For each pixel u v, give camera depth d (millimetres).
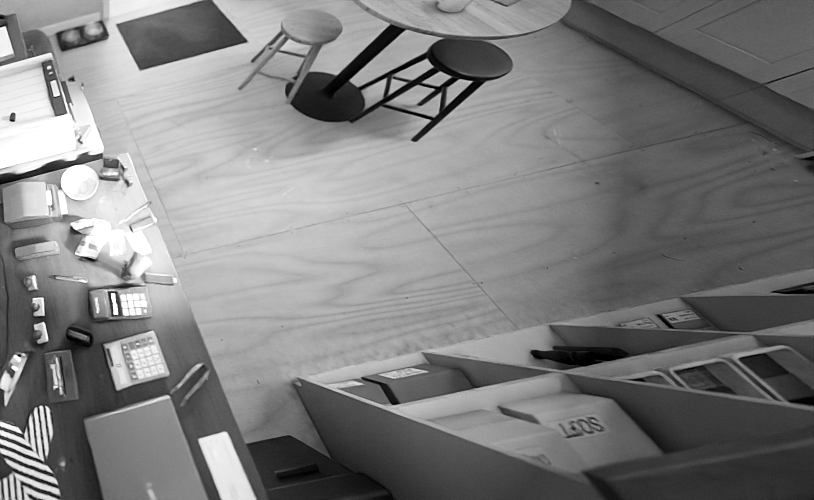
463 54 1328
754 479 425
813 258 1134
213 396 690
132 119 1982
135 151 1858
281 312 1327
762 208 1230
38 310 826
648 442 653
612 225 1284
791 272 1066
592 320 1082
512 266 1272
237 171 1683
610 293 1180
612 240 1259
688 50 1482
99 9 2450
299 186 1585
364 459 914
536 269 1254
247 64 2050
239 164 1702
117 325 793
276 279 1392
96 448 662
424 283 1293
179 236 1561
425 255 1342
